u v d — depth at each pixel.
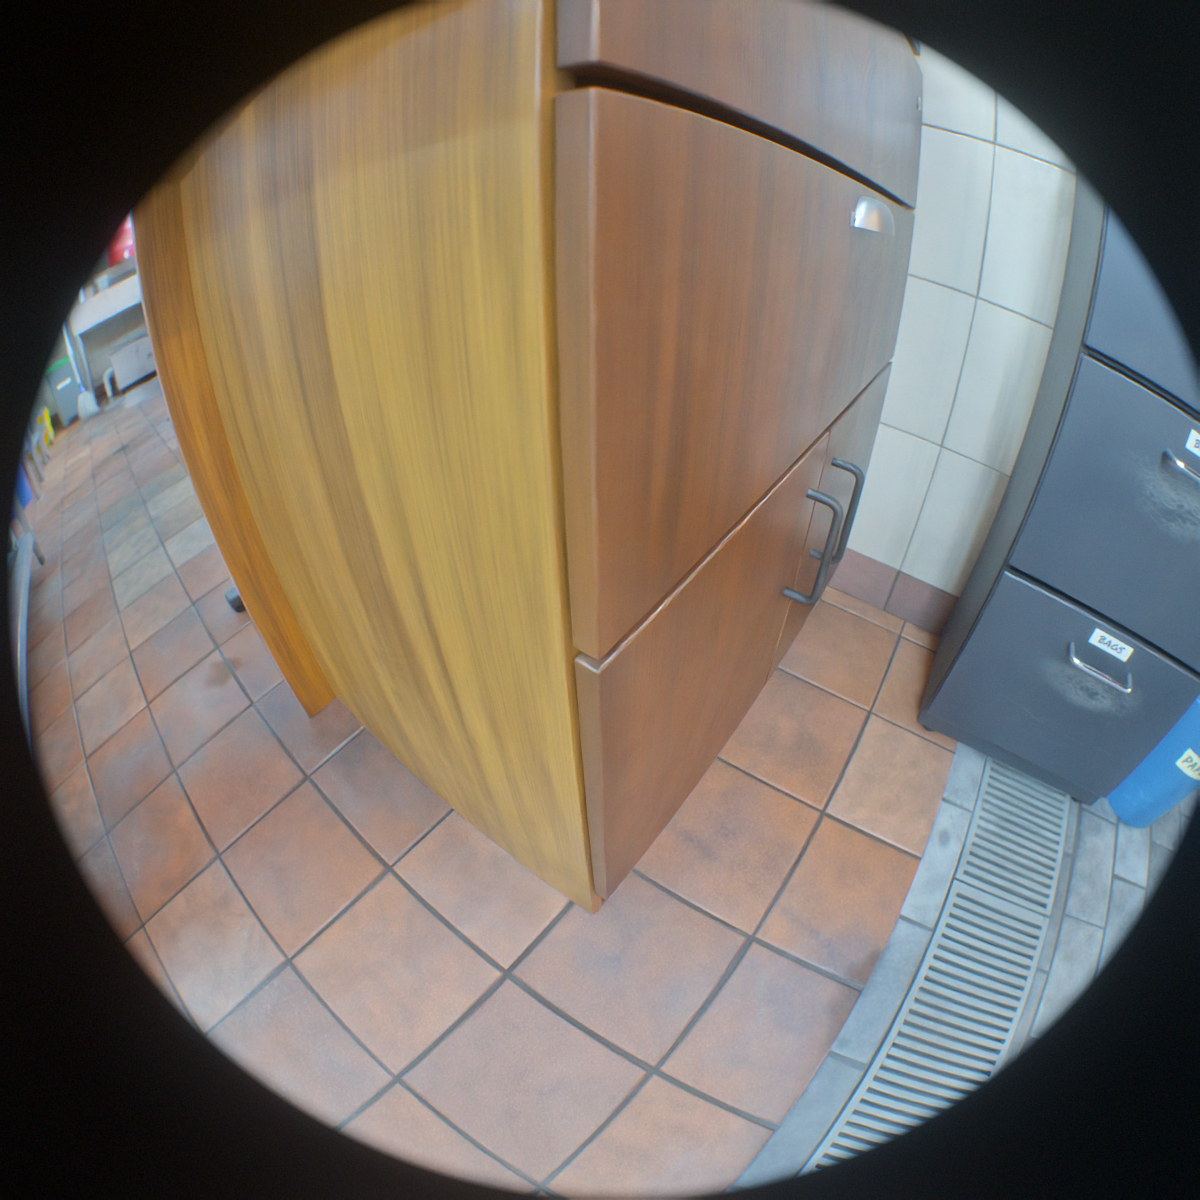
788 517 0.457
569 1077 0.404
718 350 0.230
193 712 0.739
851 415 0.546
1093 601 0.469
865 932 0.529
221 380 0.417
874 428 0.739
